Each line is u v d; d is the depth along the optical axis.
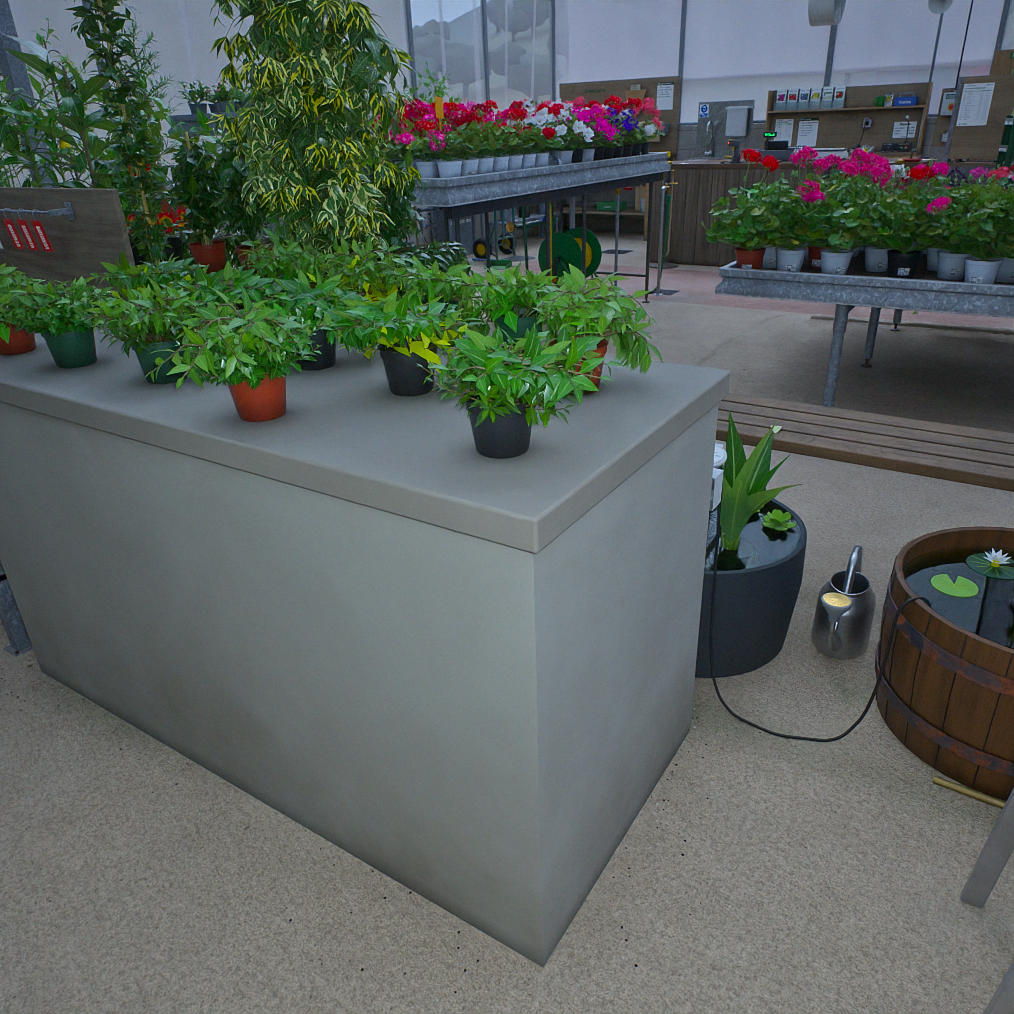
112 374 1.559
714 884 1.453
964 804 1.600
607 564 1.177
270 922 1.413
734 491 1.826
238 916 1.426
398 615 1.162
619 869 1.489
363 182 2.283
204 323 1.212
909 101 7.768
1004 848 1.320
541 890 1.237
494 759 1.171
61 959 1.363
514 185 4.179
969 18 7.349
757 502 1.859
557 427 1.203
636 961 1.325
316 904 1.443
